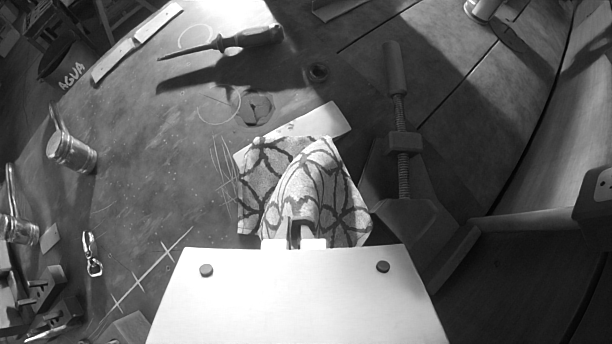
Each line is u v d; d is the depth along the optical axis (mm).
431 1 387
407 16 374
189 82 341
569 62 326
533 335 103
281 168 276
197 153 316
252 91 335
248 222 291
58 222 294
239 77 341
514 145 320
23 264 273
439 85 341
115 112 334
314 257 103
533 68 358
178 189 306
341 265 99
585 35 291
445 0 390
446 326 194
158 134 323
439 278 234
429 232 279
